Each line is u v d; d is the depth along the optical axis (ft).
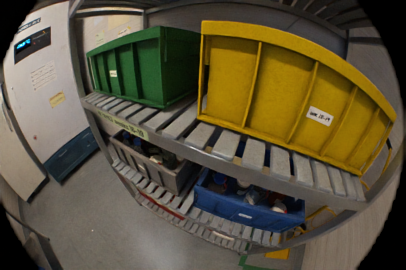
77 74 1.023
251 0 0.869
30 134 1.569
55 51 1.643
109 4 0.797
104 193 3.325
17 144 1.208
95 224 2.409
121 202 3.219
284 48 0.362
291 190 0.488
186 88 1.065
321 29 0.676
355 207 0.276
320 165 0.505
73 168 3.785
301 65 0.377
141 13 1.411
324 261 0.761
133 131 0.832
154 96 0.858
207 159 0.632
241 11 1.071
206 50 0.550
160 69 0.666
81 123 3.611
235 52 0.489
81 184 3.337
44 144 2.180
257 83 0.525
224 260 2.141
